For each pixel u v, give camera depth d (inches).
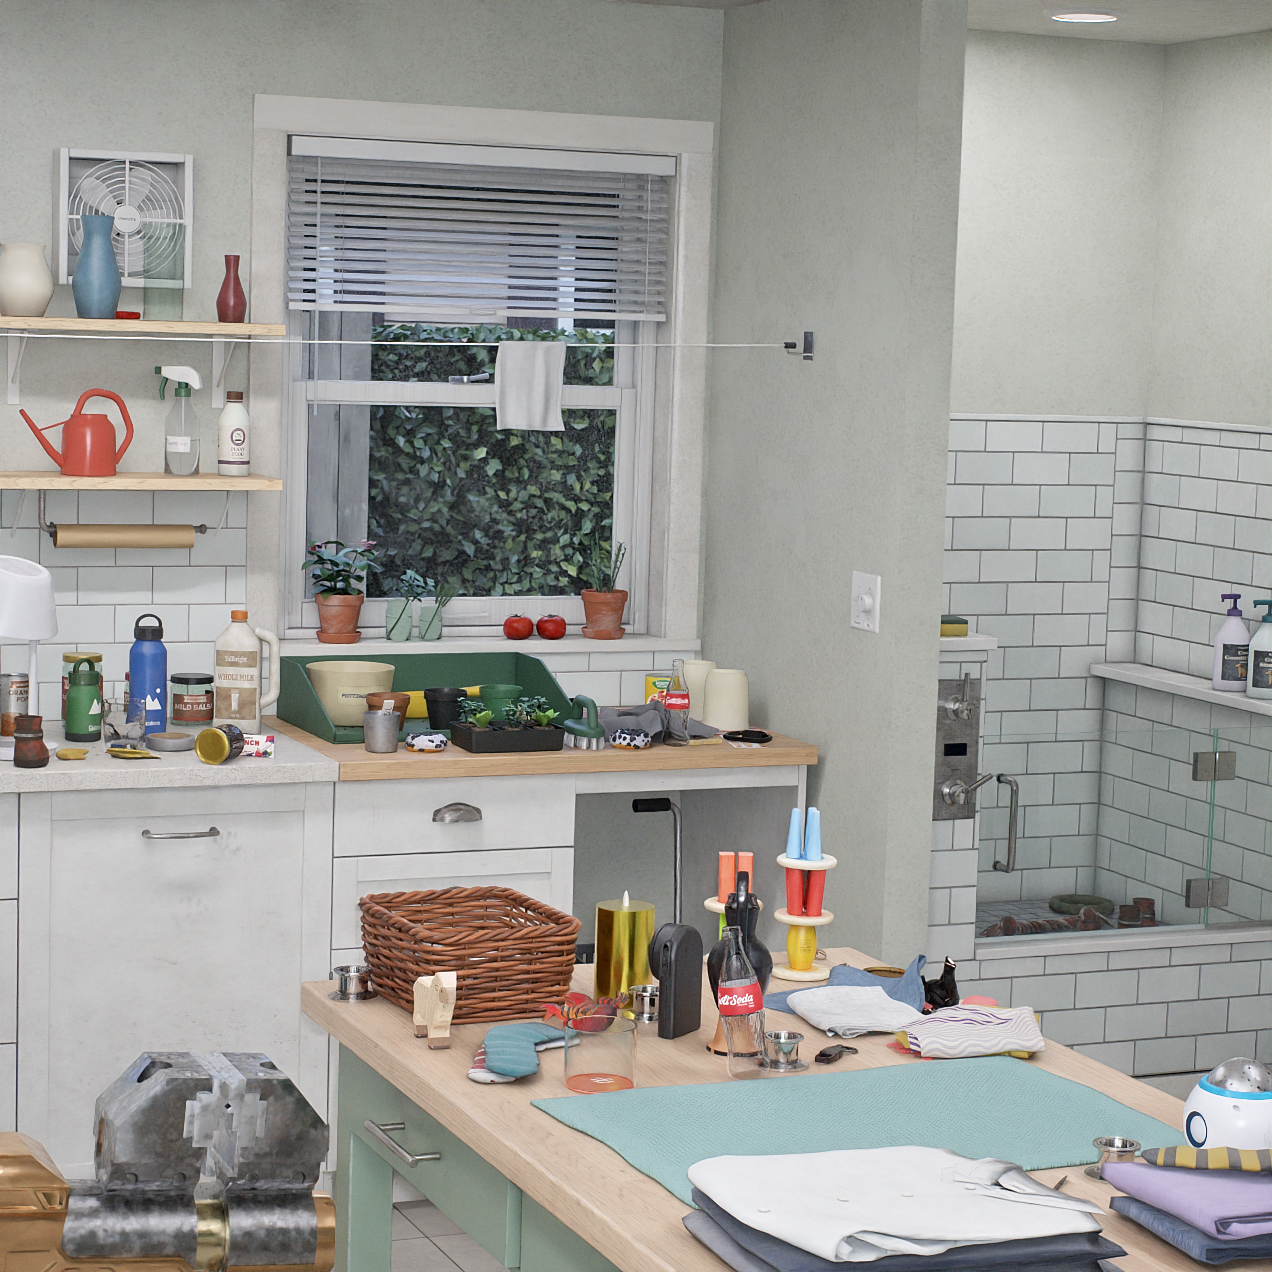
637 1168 116.21
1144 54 264.64
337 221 236.85
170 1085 178.69
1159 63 265.37
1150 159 266.17
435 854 220.58
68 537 225.75
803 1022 141.61
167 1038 214.18
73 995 210.99
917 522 220.61
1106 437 267.10
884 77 221.26
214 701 226.02
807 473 234.35
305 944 217.27
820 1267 99.56
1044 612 266.63
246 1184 182.87
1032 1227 103.23
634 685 251.35
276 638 225.83
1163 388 266.63
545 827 223.91
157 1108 178.55
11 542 228.61
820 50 231.12
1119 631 270.26
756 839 240.55
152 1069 182.66
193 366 233.11
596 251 246.65
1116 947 234.23
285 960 217.12
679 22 246.26
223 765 212.18
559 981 140.93
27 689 222.25
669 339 249.69
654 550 253.35
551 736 223.84
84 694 220.60
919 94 216.49
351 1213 145.22
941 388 220.10
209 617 235.66
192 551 234.47
